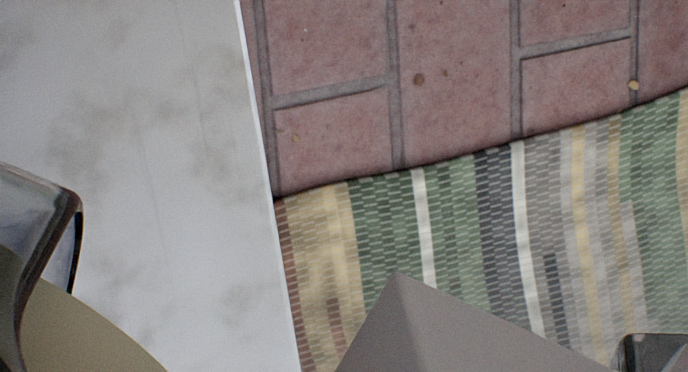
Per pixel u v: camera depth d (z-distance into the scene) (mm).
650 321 1668
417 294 80
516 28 1488
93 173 473
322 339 1567
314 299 1543
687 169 1594
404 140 1505
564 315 1635
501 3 1471
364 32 1447
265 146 1468
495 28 1480
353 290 1550
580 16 1499
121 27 456
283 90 1449
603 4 1500
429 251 1554
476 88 1502
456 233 1553
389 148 1504
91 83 461
